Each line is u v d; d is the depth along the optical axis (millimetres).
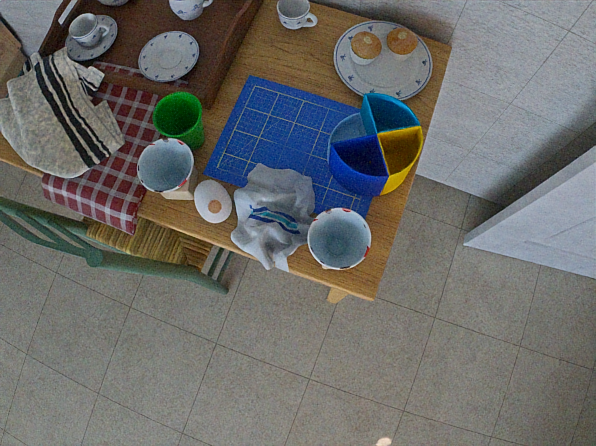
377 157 722
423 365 1438
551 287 1497
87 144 795
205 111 827
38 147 757
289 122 819
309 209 729
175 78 814
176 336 1457
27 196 1573
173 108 749
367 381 1426
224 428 1388
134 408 1398
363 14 903
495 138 1172
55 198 804
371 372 1433
